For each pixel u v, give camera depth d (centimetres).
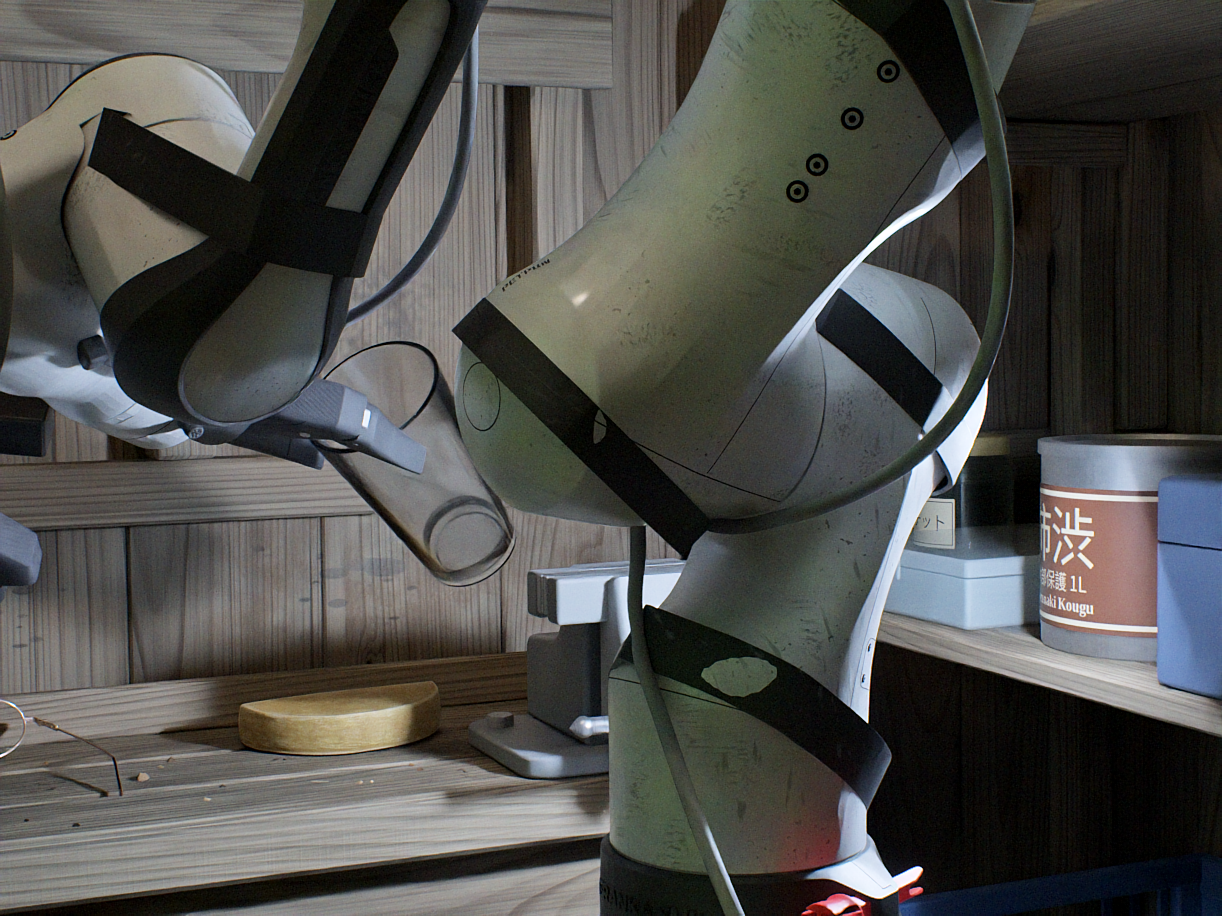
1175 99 137.9
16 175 78.4
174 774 114.0
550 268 69.6
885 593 76.6
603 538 148.4
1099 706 157.2
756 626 74.2
